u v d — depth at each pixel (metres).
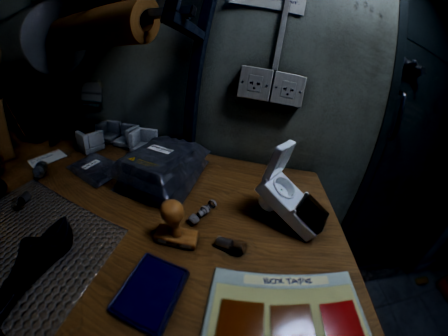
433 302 0.503
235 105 0.489
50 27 0.204
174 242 0.192
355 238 0.765
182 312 0.114
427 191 0.678
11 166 0.157
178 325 0.099
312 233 0.245
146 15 0.250
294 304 0.142
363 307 0.134
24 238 0.077
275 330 0.110
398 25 0.386
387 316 0.513
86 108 0.504
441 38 0.455
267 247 0.235
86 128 0.442
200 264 0.183
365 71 0.443
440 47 0.468
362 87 0.458
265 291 0.158
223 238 0.219
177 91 0.481
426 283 0.644
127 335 0.070
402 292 0.639
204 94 0.482
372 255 0.822
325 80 0.459
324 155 0.522
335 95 0.469
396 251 0.825
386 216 0.722
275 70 0.453
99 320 0.069
